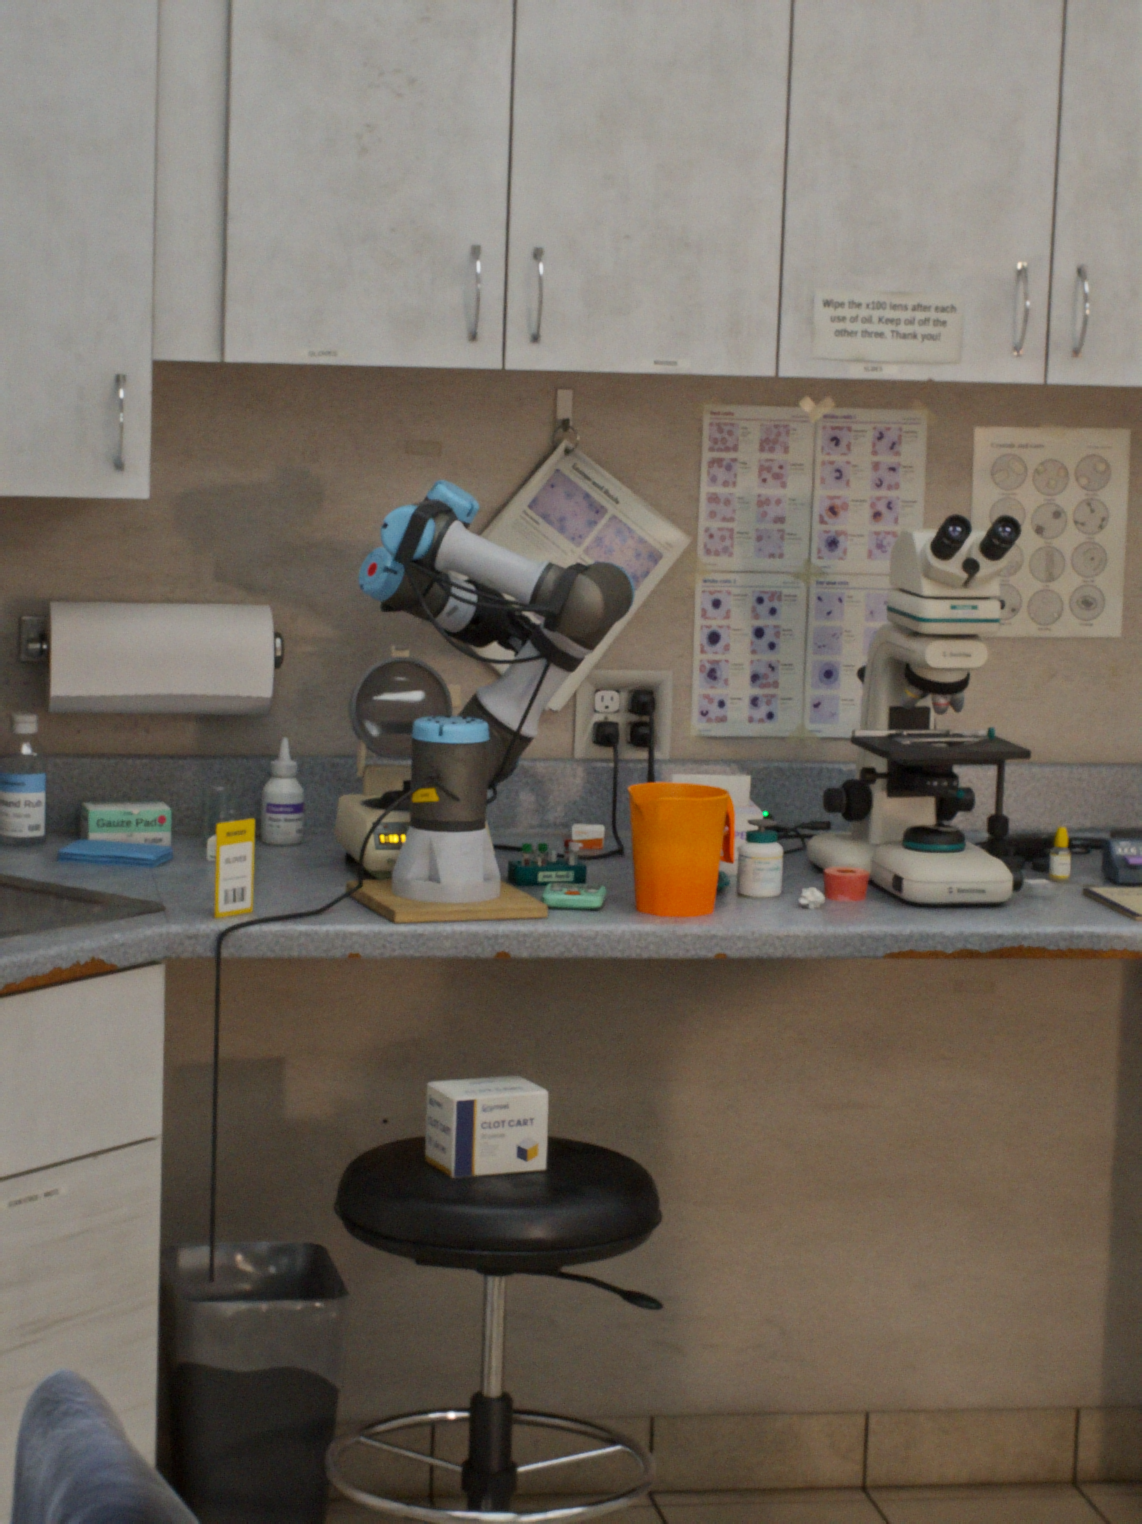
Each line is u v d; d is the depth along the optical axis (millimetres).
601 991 5179
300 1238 5160
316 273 4647
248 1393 4822
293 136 4618
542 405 5046
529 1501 5240
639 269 4712
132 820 4911
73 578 4977
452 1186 4451
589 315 4711
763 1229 5268
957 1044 5275
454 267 4674
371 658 5058
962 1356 5345
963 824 5206
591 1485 5273
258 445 4991
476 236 4673
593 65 4666
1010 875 4717
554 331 4706
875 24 4716
